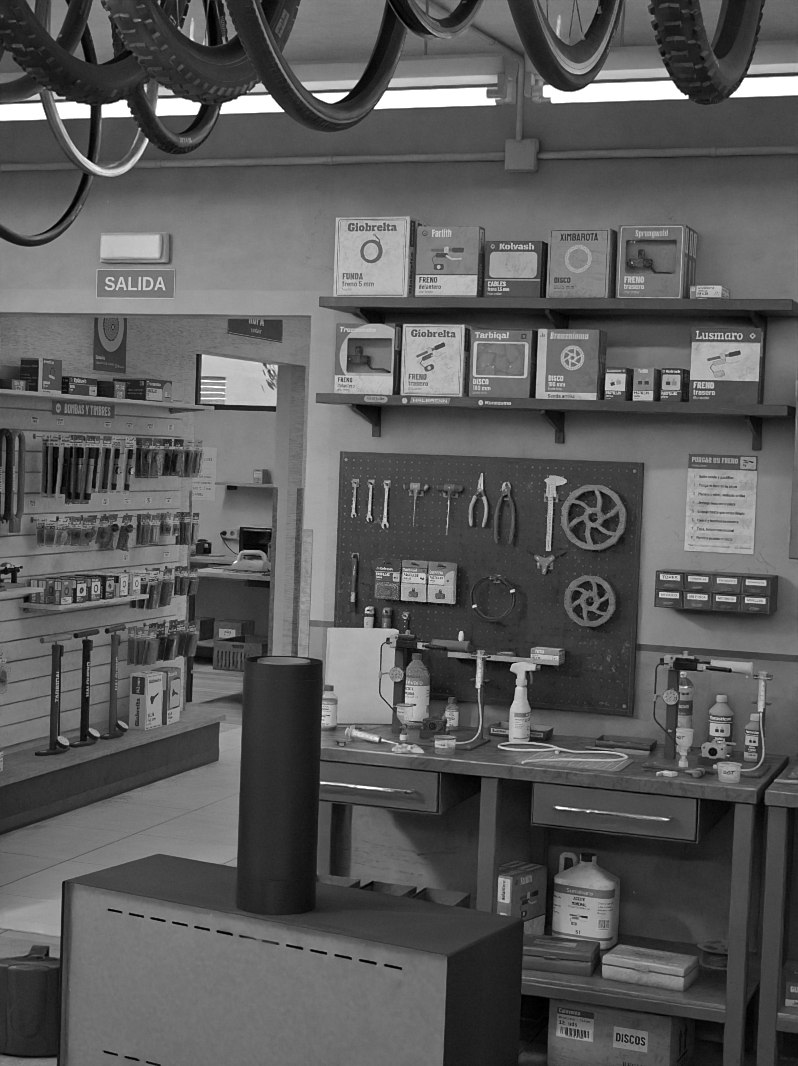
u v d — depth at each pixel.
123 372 9.438
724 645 5.457
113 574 9.242
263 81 2.236
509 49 5.423
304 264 5.886
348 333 5.628
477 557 5.696
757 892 5.449
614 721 5.582
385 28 2.646
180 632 9.964
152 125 3.822
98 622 9.297
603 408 5.313
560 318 5.517
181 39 2.366
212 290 6.003
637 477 5.511
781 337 5.366
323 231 5.859
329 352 5.867
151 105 4.207
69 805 8.529
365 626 5.802
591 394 5.364
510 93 4.358
